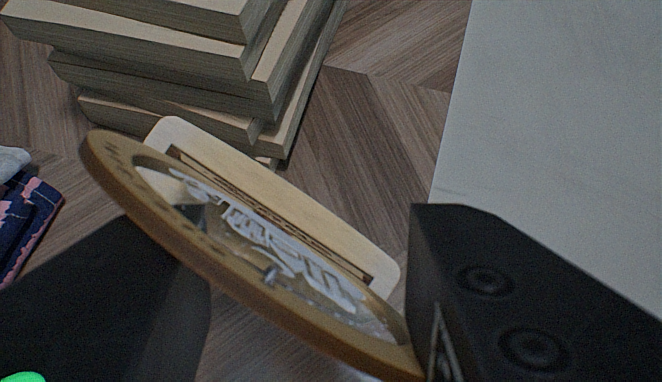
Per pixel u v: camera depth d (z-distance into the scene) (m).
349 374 0.308
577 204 0.359
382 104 0.400
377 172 0.372
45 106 0.405
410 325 0.106
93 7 0.287
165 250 0.088
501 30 0.435
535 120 0.392
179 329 0.084
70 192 0.369
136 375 0.063
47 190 0.352
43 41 0.306
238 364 0.312
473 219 0.100
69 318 0.071
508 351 0.065
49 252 0.347
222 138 0.351
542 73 0.413
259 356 0.314
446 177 0.371
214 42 0.271
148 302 0.075
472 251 0.089
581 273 0.083
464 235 0.094
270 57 0.291
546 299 0.076
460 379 0.070
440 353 0.080
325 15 0.392
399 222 0.353
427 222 0.098
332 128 0.390
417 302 0.099
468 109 0.398
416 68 0.416
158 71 0.310
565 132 0.387
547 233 0.349
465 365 0.069
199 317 0.099
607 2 0.448
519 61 0.419
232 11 0.251
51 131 0.393
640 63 0.416
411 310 0.105
